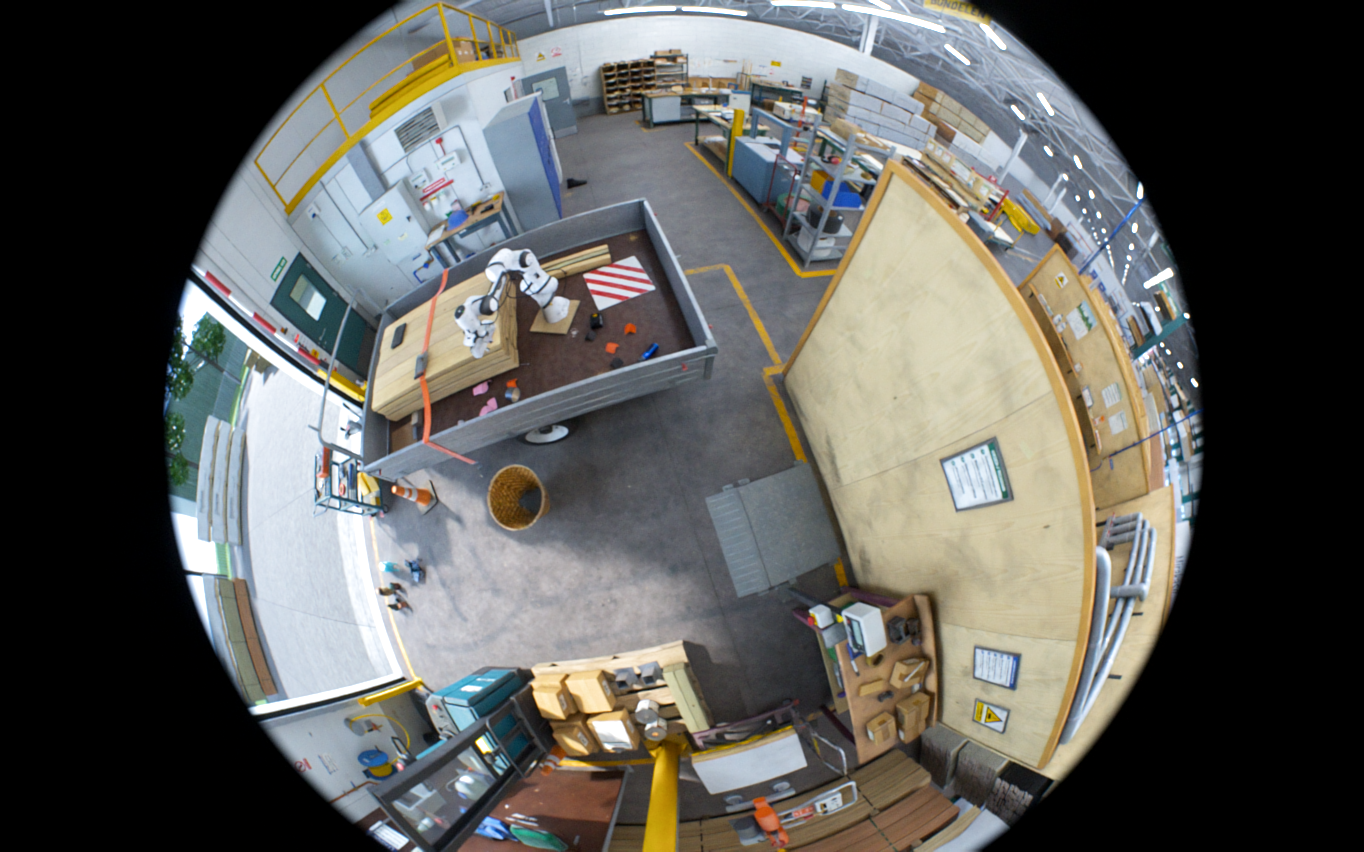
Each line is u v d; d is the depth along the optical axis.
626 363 1.965
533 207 2.845
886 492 1.601
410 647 1.805
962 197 2.914
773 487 2.348
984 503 0.859
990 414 0.789
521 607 2.074
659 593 2.148
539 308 2.120
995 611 0.731
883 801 0.705
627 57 3.599
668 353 1.985
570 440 2.499
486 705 1.209
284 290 0.942
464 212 2.227
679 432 2.521
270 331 0.775
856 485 1.924
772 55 3.772
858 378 1.617
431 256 2.650
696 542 2.267
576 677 1.693
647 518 2.320
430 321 1.703
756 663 1.959
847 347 1.625
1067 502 0.425
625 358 1.976
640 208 2.202
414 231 2.104
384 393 1.541
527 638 1.990
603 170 3.862
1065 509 0.431
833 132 1.704
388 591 1.889
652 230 2.163
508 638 1.976
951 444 1.037
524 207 2.789
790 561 2.176
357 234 1.657
